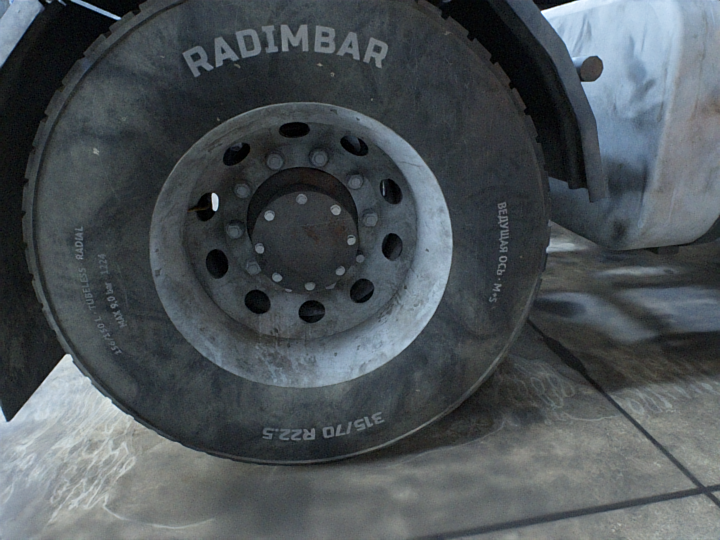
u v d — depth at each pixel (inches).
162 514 38.90
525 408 49.21
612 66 41.94
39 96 37.78
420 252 41.66
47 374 41.94
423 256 40.74
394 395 40.50
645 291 73.90
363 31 30.01
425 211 38.71
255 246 39.58
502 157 34.32
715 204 40.30
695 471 40.27
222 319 41.52
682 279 77.46
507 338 40.48
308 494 40.13
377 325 43.31
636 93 39.38
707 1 35.24
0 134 34.55
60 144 29.95
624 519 36.30
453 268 38.11
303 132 47.08
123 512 39.26
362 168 45.23
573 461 42.08
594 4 43.53
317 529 36.88
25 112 36.91
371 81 31.30
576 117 33.83
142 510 39.37
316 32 29.55
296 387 40.03
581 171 39.43
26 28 26.89
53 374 59.80
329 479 41.58
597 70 34.66
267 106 31.86
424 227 39.83
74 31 36.58
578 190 48.96
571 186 40.34
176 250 36.90
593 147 34.95
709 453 42.07
